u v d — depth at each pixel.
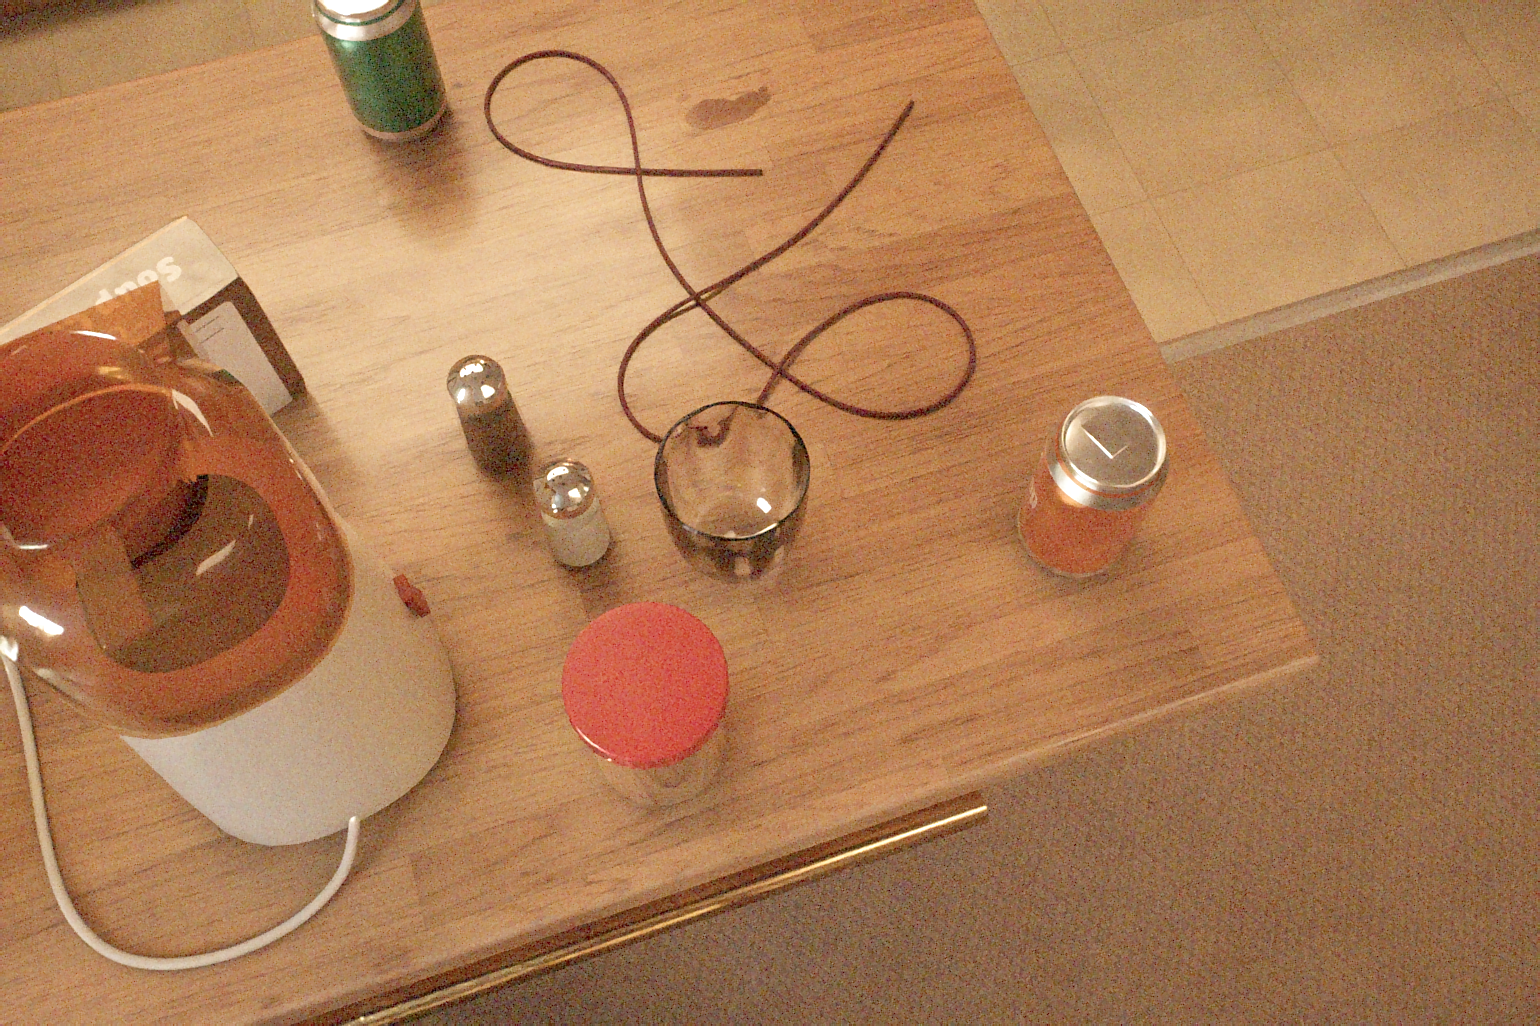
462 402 0.791
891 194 0.949
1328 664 1.793
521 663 0.810
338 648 0.630
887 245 0.932
